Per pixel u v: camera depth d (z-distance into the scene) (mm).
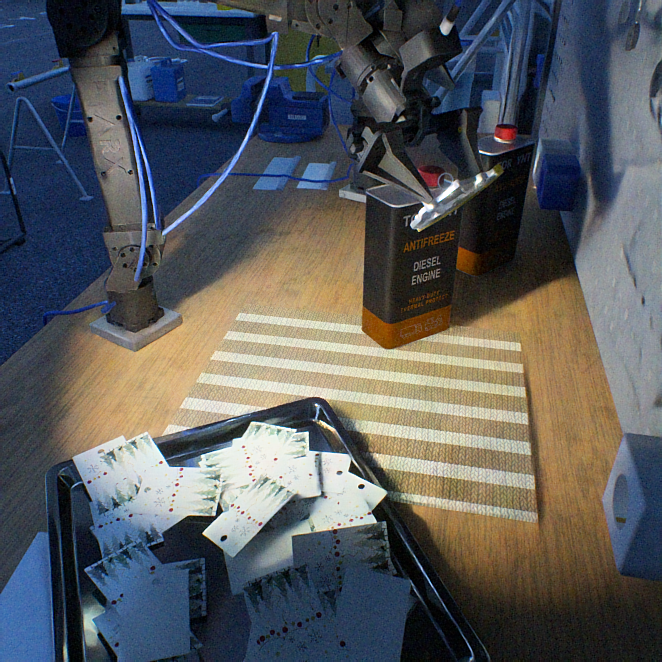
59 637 456
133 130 663
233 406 702
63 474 594
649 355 592
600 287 802
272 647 439
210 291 935
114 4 641
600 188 861
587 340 829
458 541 554
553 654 468
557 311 892
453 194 654
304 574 475
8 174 3024
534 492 596
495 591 512
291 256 1038
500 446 650
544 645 474
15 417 692
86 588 509
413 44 604
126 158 702
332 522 545
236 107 1600
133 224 746
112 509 567
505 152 889
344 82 2863
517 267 1008
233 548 522
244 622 481
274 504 545
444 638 473
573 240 1005
